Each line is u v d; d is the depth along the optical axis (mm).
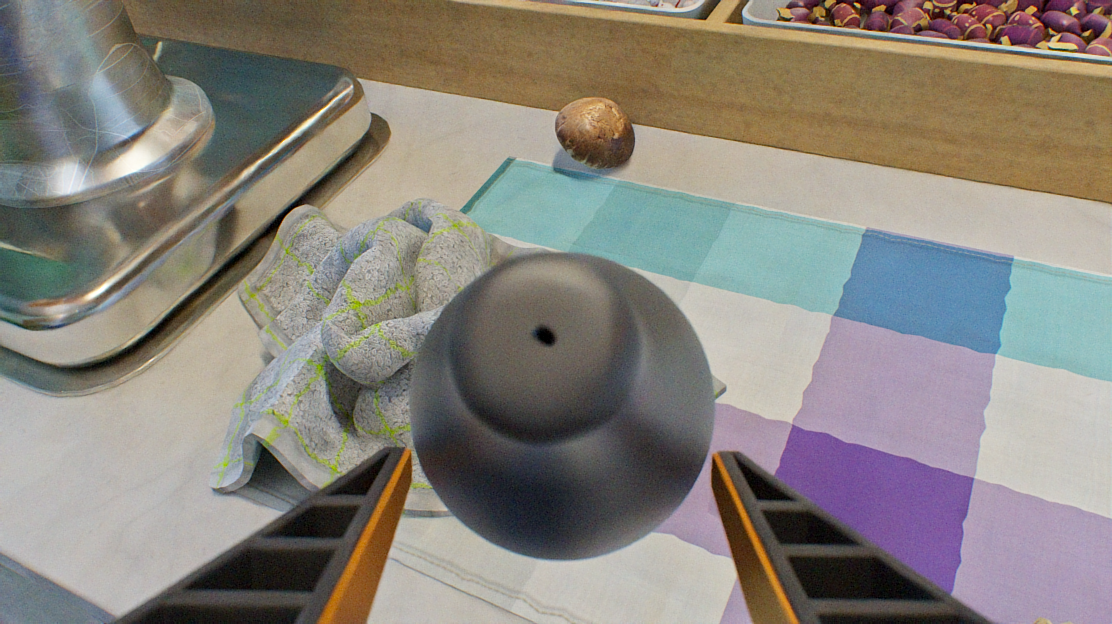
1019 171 439
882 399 352
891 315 386
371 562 126
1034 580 289
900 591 114
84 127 440
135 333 410
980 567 294
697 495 326
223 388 397
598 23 493
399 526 330
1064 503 309
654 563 307
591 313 102
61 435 385
